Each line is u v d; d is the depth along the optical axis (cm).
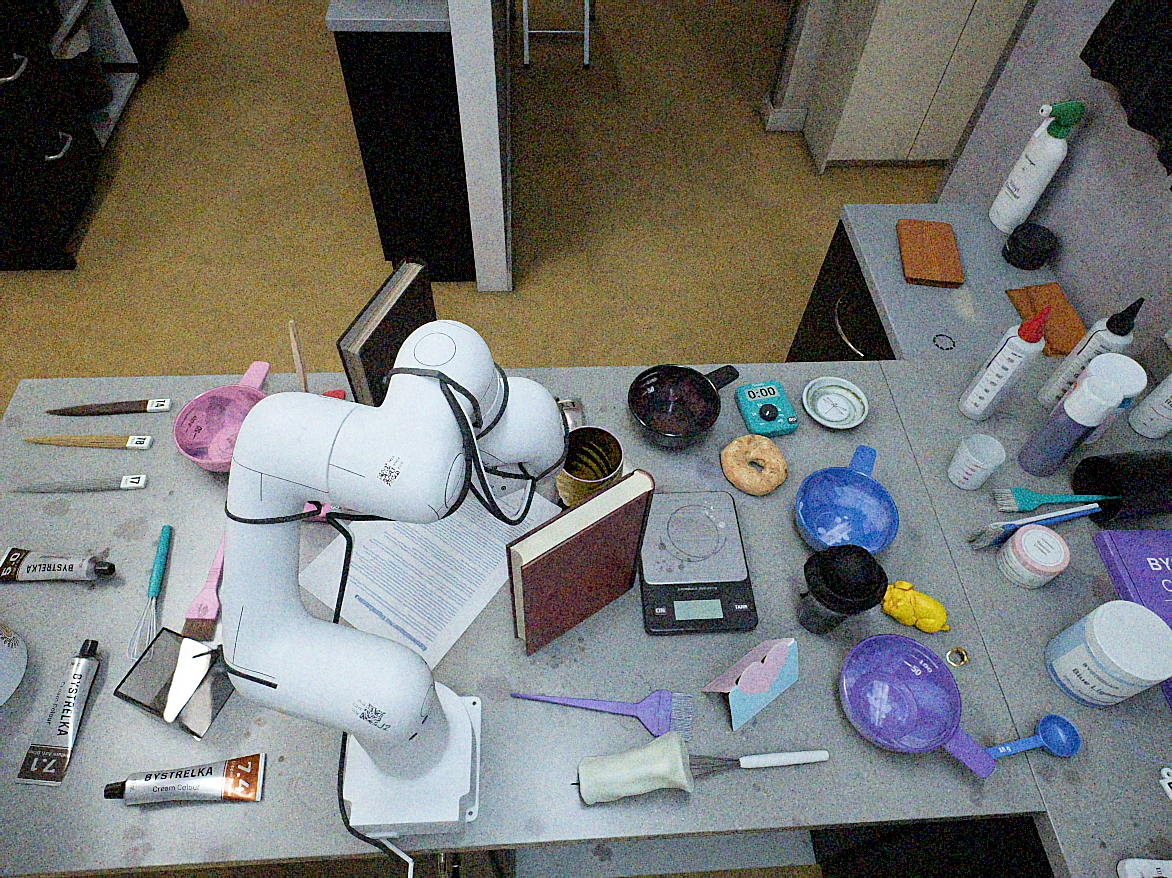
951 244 145.4
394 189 224.4
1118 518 100.7
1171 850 81.6
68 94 251.1
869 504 102.4
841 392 115.4
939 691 87.3
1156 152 121.2
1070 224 140.8
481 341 60.3
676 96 325.4
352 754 77.0
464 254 246.0
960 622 95.7
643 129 310.4
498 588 95.9
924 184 296.2
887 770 85.2
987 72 265.3
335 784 82.2
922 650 87.8
